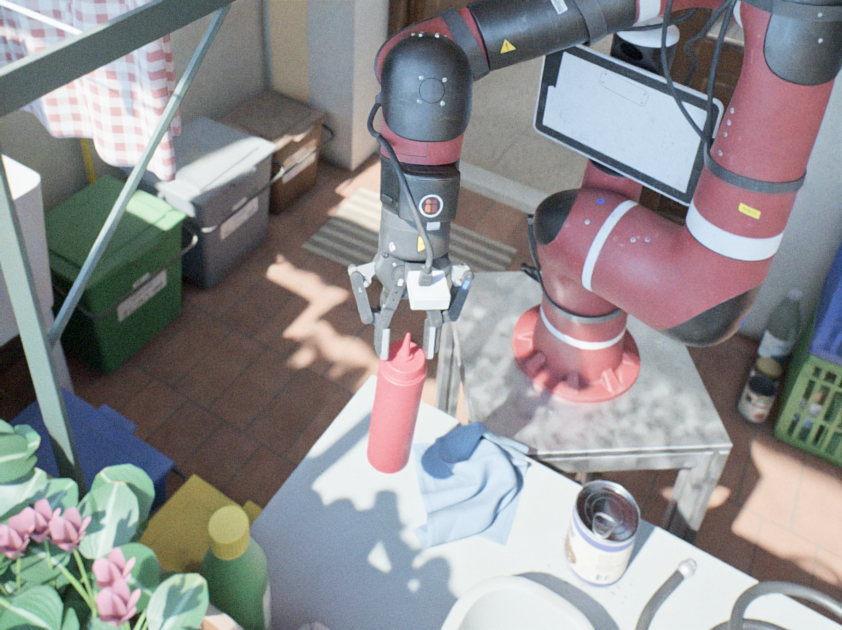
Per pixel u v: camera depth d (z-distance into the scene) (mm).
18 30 998
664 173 1080
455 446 1121
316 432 2098
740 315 988
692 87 2494
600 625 942
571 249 1083
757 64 855
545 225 1124
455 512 1023
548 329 1293
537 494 1077
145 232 2170
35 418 1662
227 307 2448
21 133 2190
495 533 1028
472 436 1110
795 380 2070
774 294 2347
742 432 2163
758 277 960
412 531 1026
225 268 2543
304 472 1087
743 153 891
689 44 985
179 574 643
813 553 1891
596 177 1147
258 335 2362
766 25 843
